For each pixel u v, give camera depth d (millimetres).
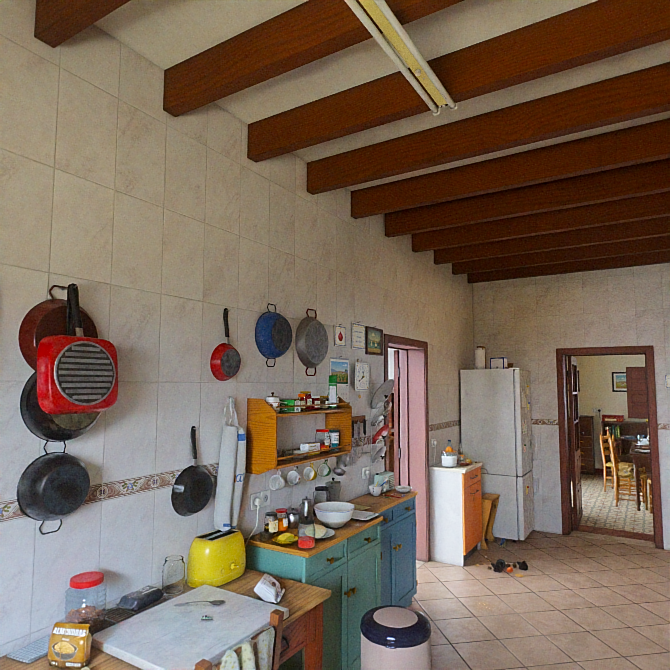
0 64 1751
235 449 2530
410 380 5003
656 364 5339
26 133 1815
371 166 3075
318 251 3418
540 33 2029
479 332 6355
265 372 2890
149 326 2229
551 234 4694
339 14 1844
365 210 3749
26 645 1716
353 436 3635
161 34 2121
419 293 4919
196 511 2350
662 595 4043
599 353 5628
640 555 4992
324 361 3422
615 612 3738
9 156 1763
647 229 4290
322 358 3307
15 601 1718
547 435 5848
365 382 3811
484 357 5764
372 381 4004
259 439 2680
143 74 2260
